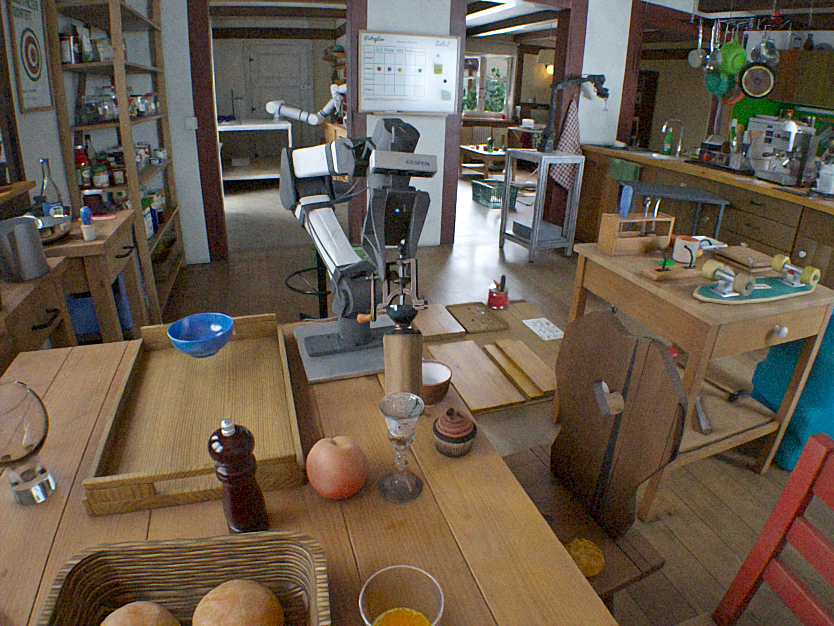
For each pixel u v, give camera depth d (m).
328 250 0.937
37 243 1.152
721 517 1.507
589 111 4.200
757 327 1.285
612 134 4.370
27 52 1.625
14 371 0.841
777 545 0.626
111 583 0.445
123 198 2.626
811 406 1.604
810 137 2.628
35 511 0.548
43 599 0.439
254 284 3.285
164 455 0.662
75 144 2.216
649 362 0.785
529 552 0.552
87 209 1.364
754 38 4.449
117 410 0.715
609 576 0.832
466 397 2.114
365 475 0.616
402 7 3.374
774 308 1.256
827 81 4.057
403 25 3.430
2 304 1.002
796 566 1.293
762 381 1.904
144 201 2.696
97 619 0.422
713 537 1.430
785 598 0.605
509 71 8.705
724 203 2.637
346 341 0.955
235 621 0.397
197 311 2.861
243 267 3.588
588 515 0.972
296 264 3.680
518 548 0.557
